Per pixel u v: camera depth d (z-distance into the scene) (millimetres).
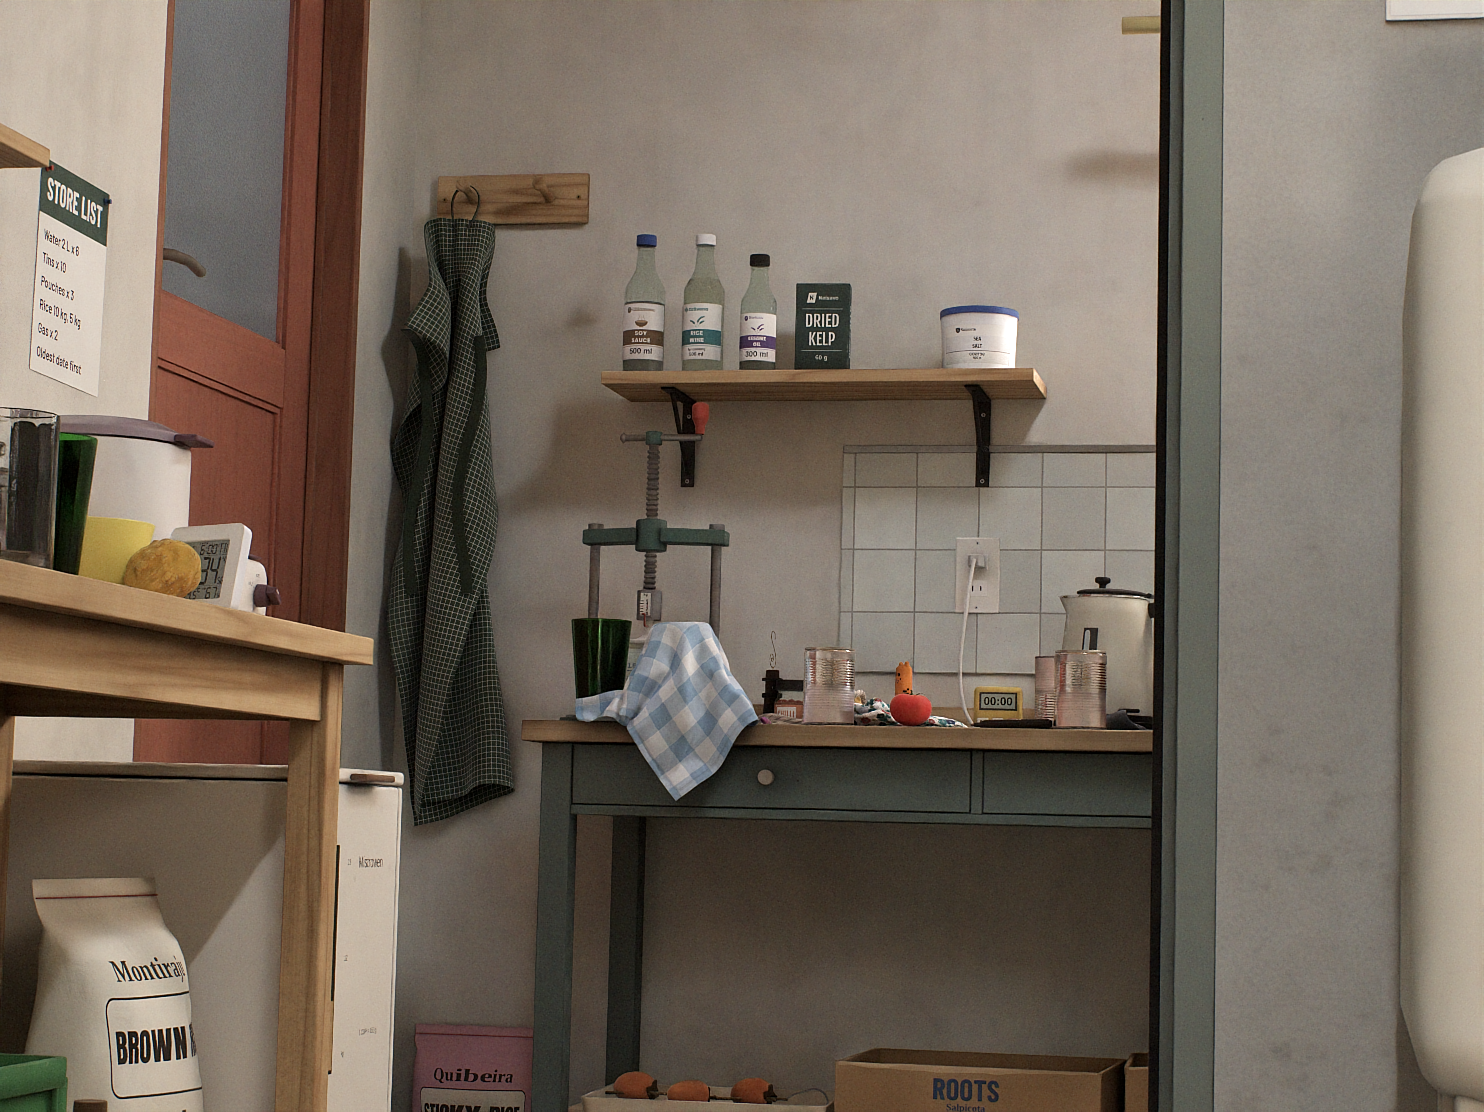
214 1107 3195
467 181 4685
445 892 4659
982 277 4577
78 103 3527
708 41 4711
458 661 4537
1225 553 1776
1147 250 4527
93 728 3579
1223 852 1758
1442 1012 1381
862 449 4581
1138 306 4521
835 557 4581
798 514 4601
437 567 4572
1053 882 4459
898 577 4551
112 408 3629
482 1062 4476
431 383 4639
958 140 4608
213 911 3218
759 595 4601
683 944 4570
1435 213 1423
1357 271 1776
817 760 4072
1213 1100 1746
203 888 3223
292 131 4428
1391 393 1764
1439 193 1424
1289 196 1789
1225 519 1778
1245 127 1799
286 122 4423
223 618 2759
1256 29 1804
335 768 3136
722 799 4094
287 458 4403
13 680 2397
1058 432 4527
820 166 4651
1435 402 1414
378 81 4612
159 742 3961
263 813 3217
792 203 4654
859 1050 4495
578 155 4738
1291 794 1753
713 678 4090
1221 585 1774
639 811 4119
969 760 4027
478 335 4636
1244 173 1797
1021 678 4501
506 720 4667
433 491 4631
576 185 4716
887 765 4050
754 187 4670
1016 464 4530
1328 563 1762
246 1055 3193
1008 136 4592
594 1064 4580
